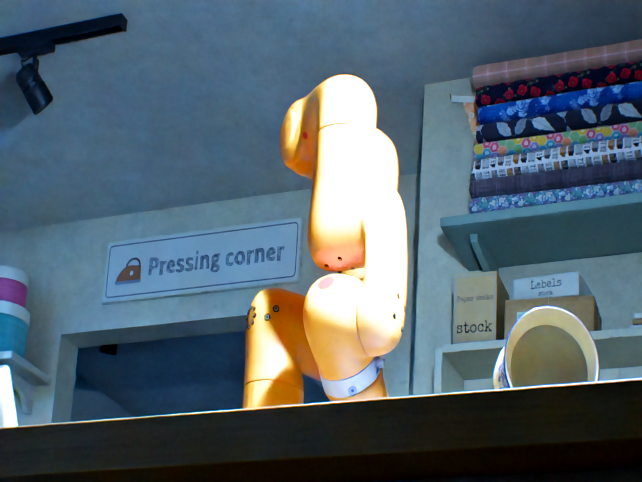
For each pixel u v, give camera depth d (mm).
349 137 1787
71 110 4673
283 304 1862
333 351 1725
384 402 1260
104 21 4185
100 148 4877
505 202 3856
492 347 3722
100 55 4374
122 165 4968
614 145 3775
